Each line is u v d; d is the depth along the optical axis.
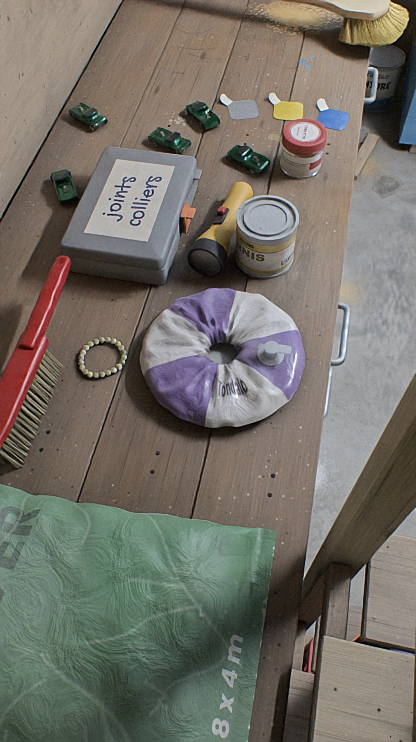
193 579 0.511
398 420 0.371
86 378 0.751
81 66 1.100
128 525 0.531
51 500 0.544
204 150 0.980
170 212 0.828
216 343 0.761
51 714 0.446
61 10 0.986
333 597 0.584
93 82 1.091
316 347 0.767
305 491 0.664
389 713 0.514
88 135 1.009
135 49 1.145
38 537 0.514
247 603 0.552
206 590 0.509
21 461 0.693
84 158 0.978
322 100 1.029
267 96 1.054
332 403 1.693
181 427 0.711
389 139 2.302
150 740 0.449
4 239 0.884
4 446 0.662
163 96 1.062
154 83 1.084
